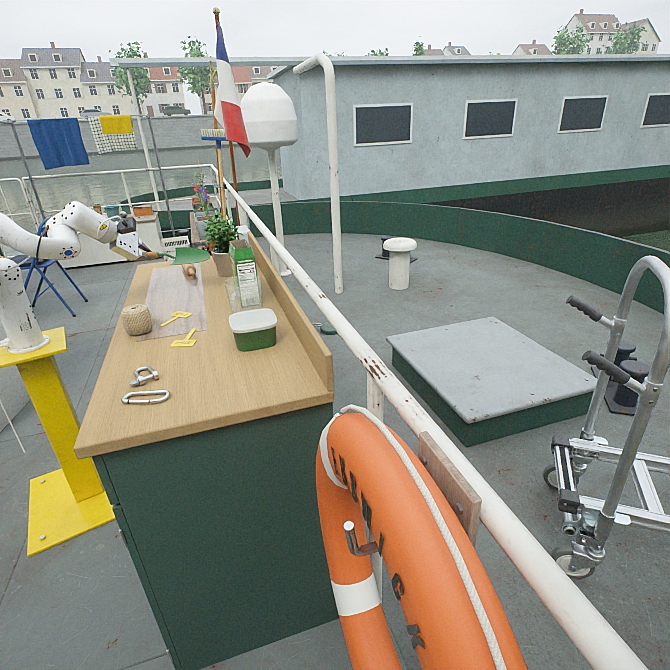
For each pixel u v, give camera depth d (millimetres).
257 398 884
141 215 5054
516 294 3539
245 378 957
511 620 1256
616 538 1481
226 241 1610
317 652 1202
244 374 973
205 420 830
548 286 3670
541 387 1990
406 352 2349
